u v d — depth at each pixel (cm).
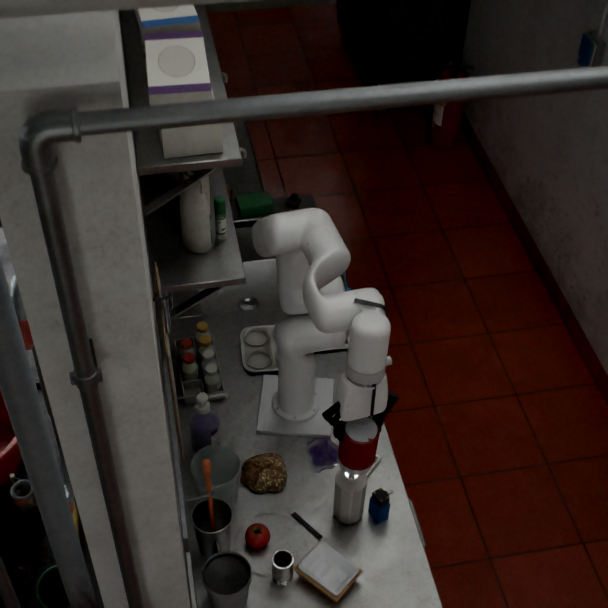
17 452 239.8
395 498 231.5
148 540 158.1
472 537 322.3
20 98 96.0
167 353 158.5
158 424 137.0
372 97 98.0
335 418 190.9
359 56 506.3
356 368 179.9
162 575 166.9
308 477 235.3
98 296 117.1
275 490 231.1
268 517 227.0
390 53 468.5
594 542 322.0
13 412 136.7
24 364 131.2
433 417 358.4
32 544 232.8
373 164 469.2
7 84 95.9
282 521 226.3
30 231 108.1
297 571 213.0
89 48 101.1
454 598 306.4
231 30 558.3
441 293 405.8
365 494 232.1
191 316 273.6
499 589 309.0
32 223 107.4
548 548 320.0
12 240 108.5
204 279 205.0
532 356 381.4
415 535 224.4
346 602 212.0
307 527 224.6
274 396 250.0
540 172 400.5
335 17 572.0
